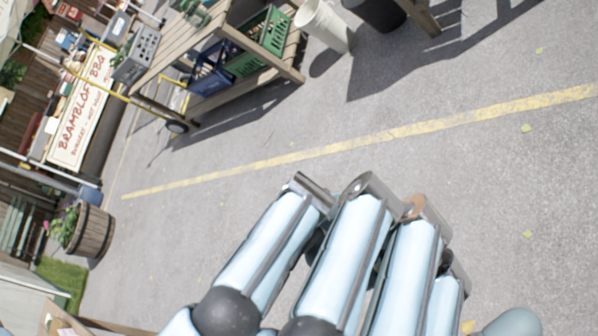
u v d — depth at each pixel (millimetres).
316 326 95
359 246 119
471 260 1251
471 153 1395
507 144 1302
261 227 119
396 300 116
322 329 94
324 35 2053
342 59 2172
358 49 2101
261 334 96
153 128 4193
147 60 2793
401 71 1807
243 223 2279
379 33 2022
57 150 4674
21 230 6798
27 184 6970
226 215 2445
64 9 7603
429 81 1662
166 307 2587
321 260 117
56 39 7477
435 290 140
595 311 923
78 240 3670
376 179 138
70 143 4787
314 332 93
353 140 1870
